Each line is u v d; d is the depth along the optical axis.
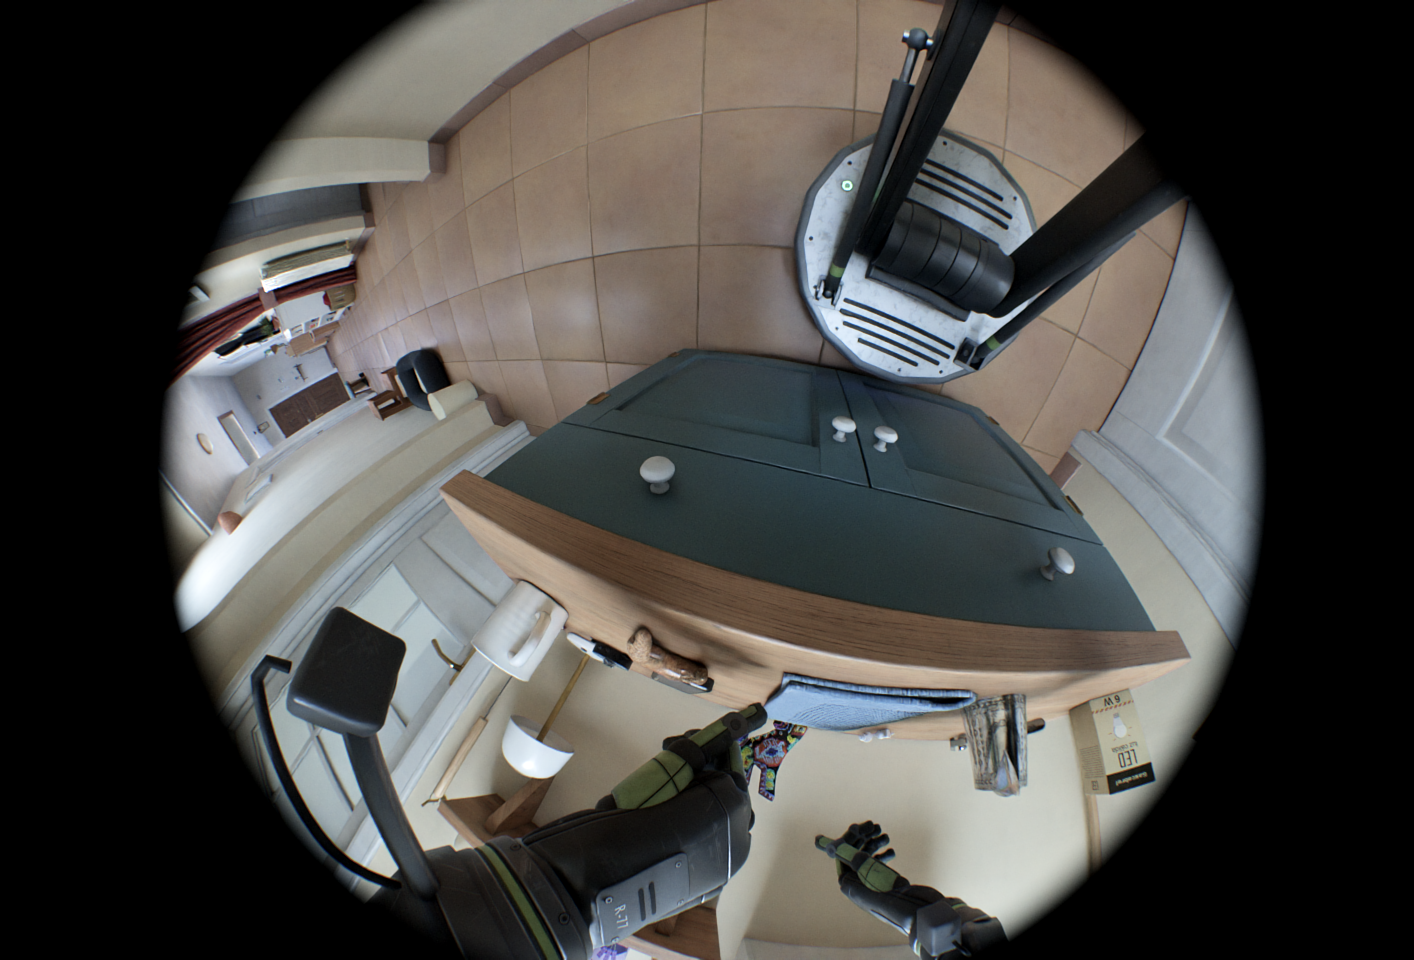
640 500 0.252
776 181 0.478
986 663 0.102
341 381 3.465
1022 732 0.086
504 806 0.189
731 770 0.095
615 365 0.975
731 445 0.334
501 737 0.331
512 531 0.182
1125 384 0.320
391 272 0.989
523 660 0.192
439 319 1.118
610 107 0.400
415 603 0.575
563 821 0.050
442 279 0.933
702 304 0.747
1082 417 0.456
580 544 0.179
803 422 0.407
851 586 0.183
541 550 0.172
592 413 0.400
